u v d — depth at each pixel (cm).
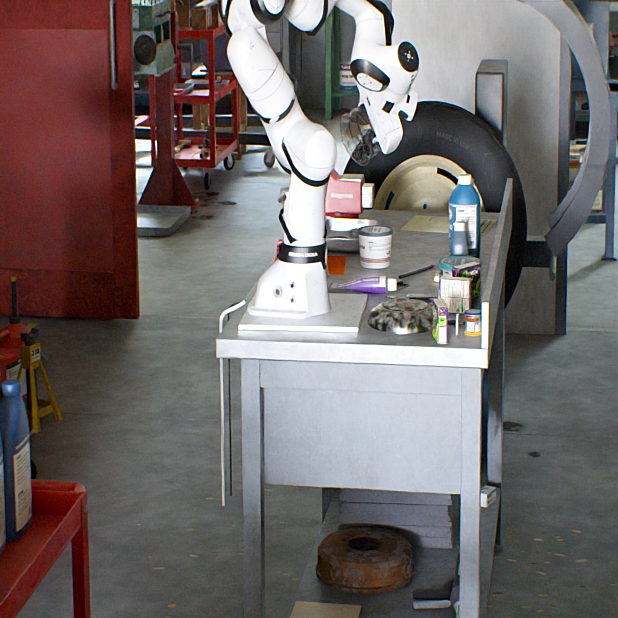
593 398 716.7
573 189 617.4
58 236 835.7
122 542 576.4
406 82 444.2
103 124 822.2
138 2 1024.8
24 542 323.0
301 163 425.7
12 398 324.8
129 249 830.0
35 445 669.3
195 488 623.2
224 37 1241.4
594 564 554.6
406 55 441.8
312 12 430.3
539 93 790.2
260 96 423.3
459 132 599.7
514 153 796.8
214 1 1162.4
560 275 802.3
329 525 534.1
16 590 293.7
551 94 789.3
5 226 839.4
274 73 422.7
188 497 614.8
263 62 420.8
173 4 1127.7
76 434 681.1
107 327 829.0
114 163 823.9
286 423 433.5
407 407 427.5
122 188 825.4
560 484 622.8
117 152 822.7
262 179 1180.3
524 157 796.4
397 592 486.4
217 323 833.5
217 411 706.2
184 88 1184.0
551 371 753.2
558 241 594.2
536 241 627.0
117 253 831.4
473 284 454.3
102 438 676.2
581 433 675.2
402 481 431.0
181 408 710.5
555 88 788.6
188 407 711.6
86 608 335.8
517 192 601.6
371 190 544.7
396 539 502.3
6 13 820.3
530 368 757.8
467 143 599.8
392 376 421.9
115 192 826.3
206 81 1204.5
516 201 601.5
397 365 421.2
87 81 819.9
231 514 599.0
